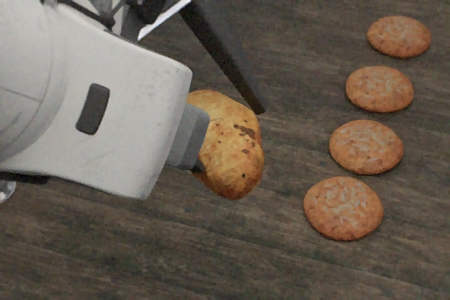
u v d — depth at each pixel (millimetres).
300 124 1047
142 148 311
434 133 1028
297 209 937
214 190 553
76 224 929
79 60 314
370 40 1165
